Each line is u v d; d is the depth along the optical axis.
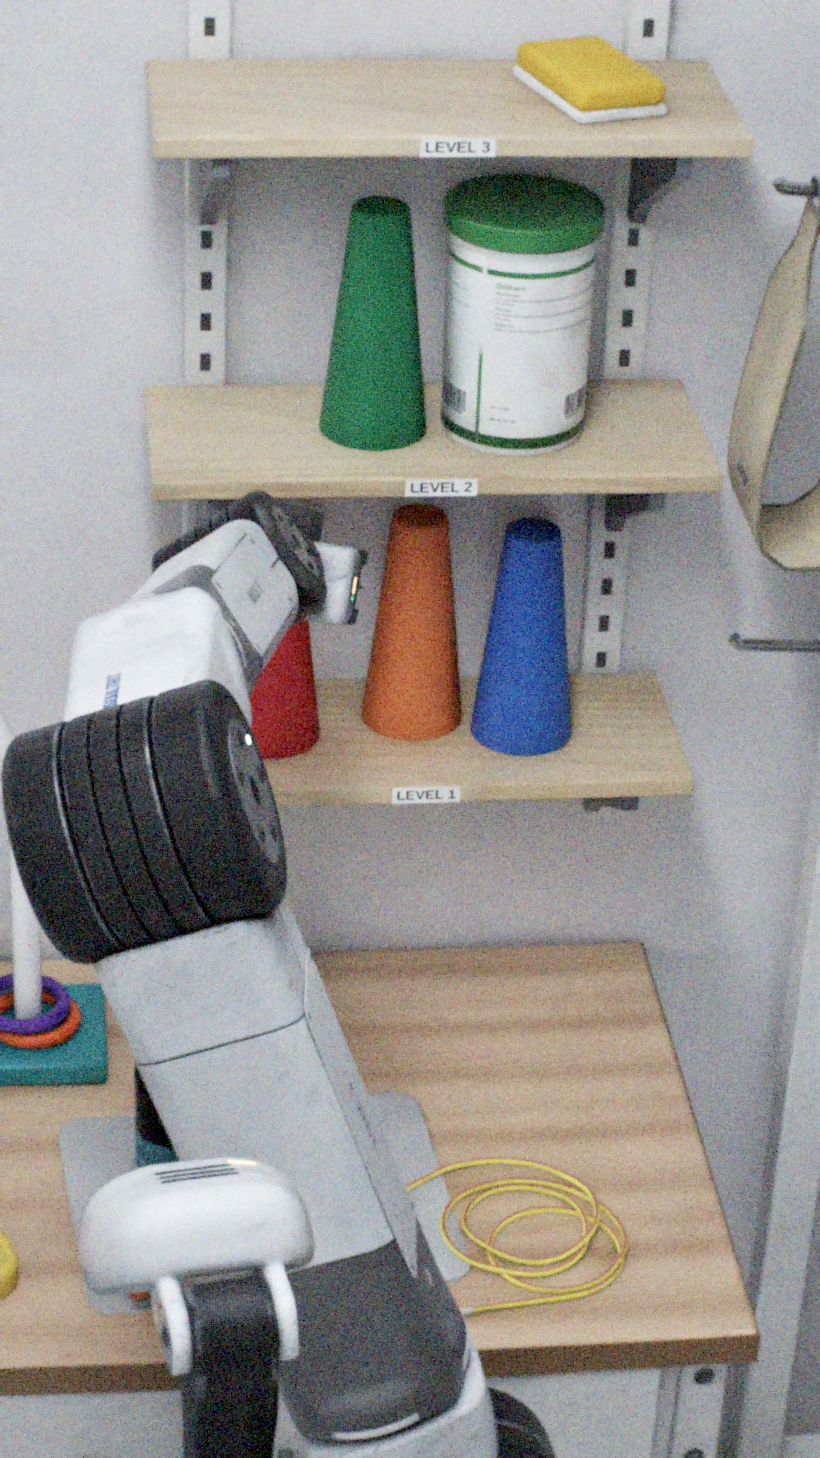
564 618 2.332
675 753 2.365
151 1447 2.195
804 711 2.530
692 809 2.566
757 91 2.259
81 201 2.247
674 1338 2.187
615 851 2.578
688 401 2.312
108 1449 2.192
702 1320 2.201
